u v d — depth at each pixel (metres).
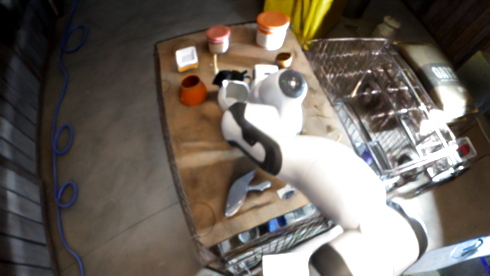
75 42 0.737
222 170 0.778
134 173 1.136
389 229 0.386
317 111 1.002
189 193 0.709
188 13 1.371
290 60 0.904
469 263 1.670
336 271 0.335
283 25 0.828
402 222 0.401
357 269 0.347
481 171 2.707
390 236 0.381
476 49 2.573
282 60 0.882
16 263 0.399
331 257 0.342
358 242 0.362
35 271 0.525
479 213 2.539
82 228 0.890
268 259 0.909
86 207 0.918
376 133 2.108
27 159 0.543
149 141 1.205
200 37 0.768
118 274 1.009
